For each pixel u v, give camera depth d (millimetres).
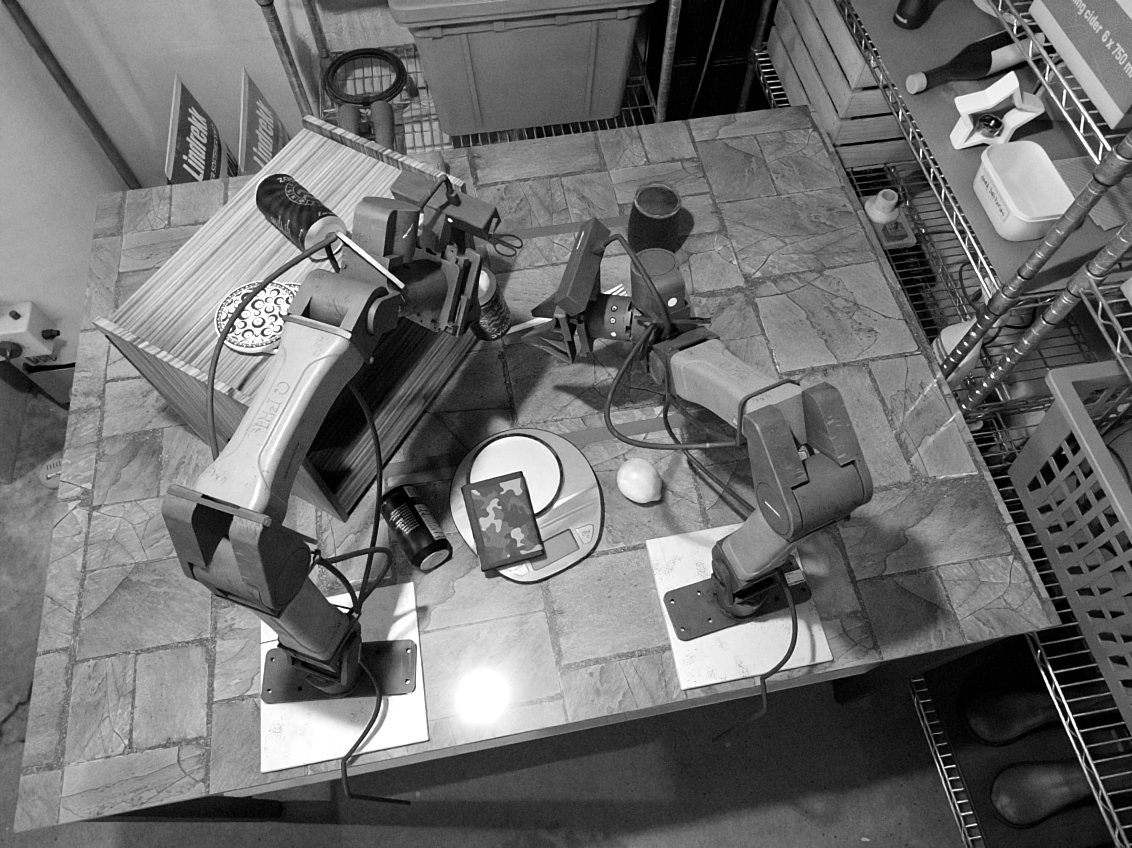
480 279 956
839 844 1670
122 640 1035
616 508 1129
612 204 1407
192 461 1159
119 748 972
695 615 1038
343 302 690
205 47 1959
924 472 1161
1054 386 1131
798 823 1688
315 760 959
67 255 1693
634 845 1666
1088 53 976
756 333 1277
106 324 876
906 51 1453
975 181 1275
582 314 922
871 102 1651
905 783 1727
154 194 1409
